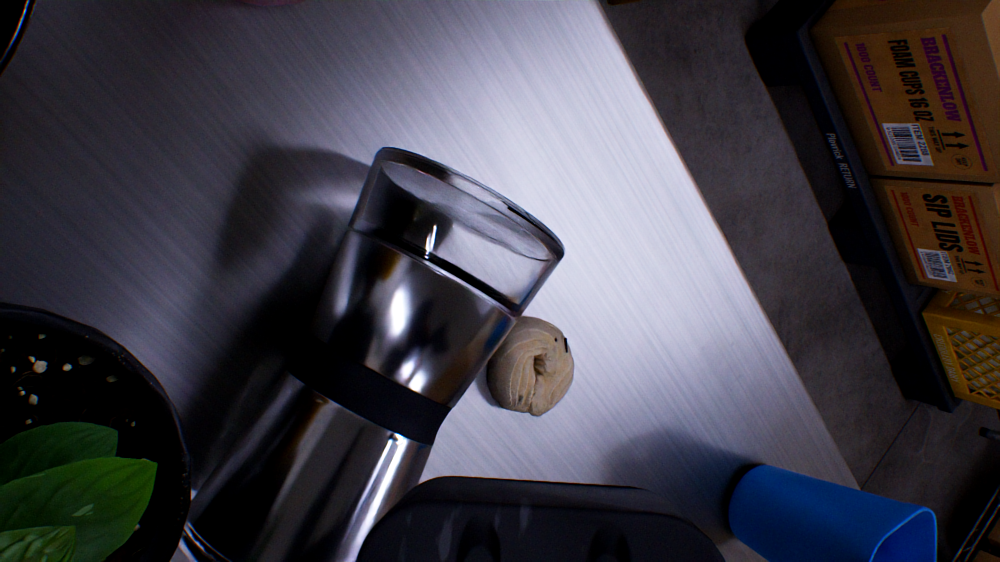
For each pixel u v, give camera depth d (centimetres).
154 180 28.7
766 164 181.4
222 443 31.7
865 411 221.2
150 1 27.6
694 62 164.1
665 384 44.8
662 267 43.1
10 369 20.4
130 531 17.6
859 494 45.1
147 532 23.0
